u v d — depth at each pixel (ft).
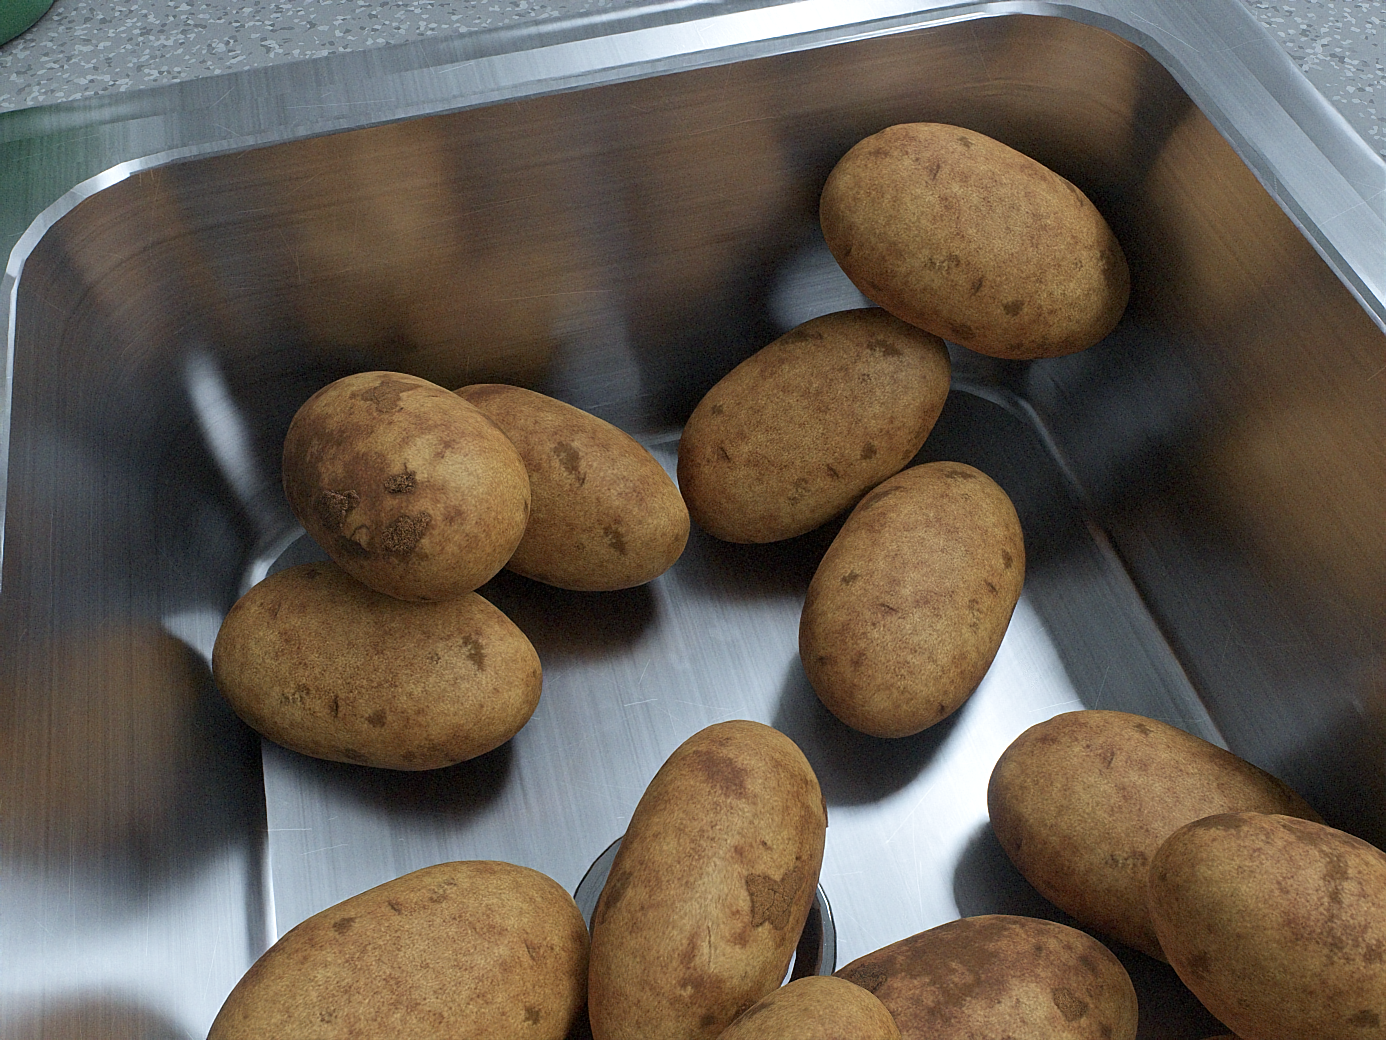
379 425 1.376
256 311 1.525
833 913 1.439
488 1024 1.200
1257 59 1.404
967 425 1.850
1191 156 1.408
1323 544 1.315
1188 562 1.557
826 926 1.426
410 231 1.499
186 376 1.533
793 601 1.682
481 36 1.457
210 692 1.505
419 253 1.525
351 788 1.540
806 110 1.518
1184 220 1.441
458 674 1.425
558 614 1.678
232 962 1.338
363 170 1.426
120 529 1.357
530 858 1.484
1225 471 1.452
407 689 1.415
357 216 1.466
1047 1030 1.182
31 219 1.299
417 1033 1.167
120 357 1.436
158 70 1.454
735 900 1.218
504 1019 1.209
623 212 1.557
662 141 1.498
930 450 1.825
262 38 1.486
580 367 1.724
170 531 1.520
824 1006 1.057
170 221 1.405
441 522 1.319
